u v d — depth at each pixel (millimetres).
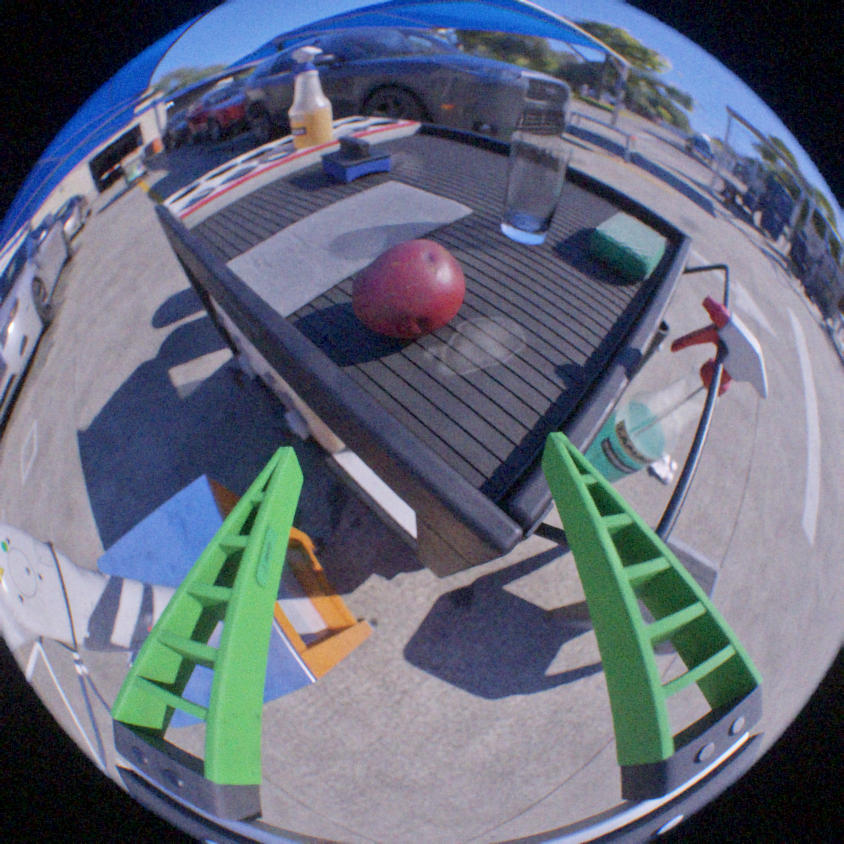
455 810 502
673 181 3067
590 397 223
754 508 948
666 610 54
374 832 415
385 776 590
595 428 211
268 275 306
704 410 175
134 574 322
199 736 559
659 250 310
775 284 2083
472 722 698
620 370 232
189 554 348
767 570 802
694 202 2714
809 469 1005
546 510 198
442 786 570
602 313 294
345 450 789
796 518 885
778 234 3112
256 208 400
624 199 420
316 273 304
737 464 1047
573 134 3408
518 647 808
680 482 153
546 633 823
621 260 308
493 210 377
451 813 493
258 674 50
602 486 74
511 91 1390
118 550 334
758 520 920
